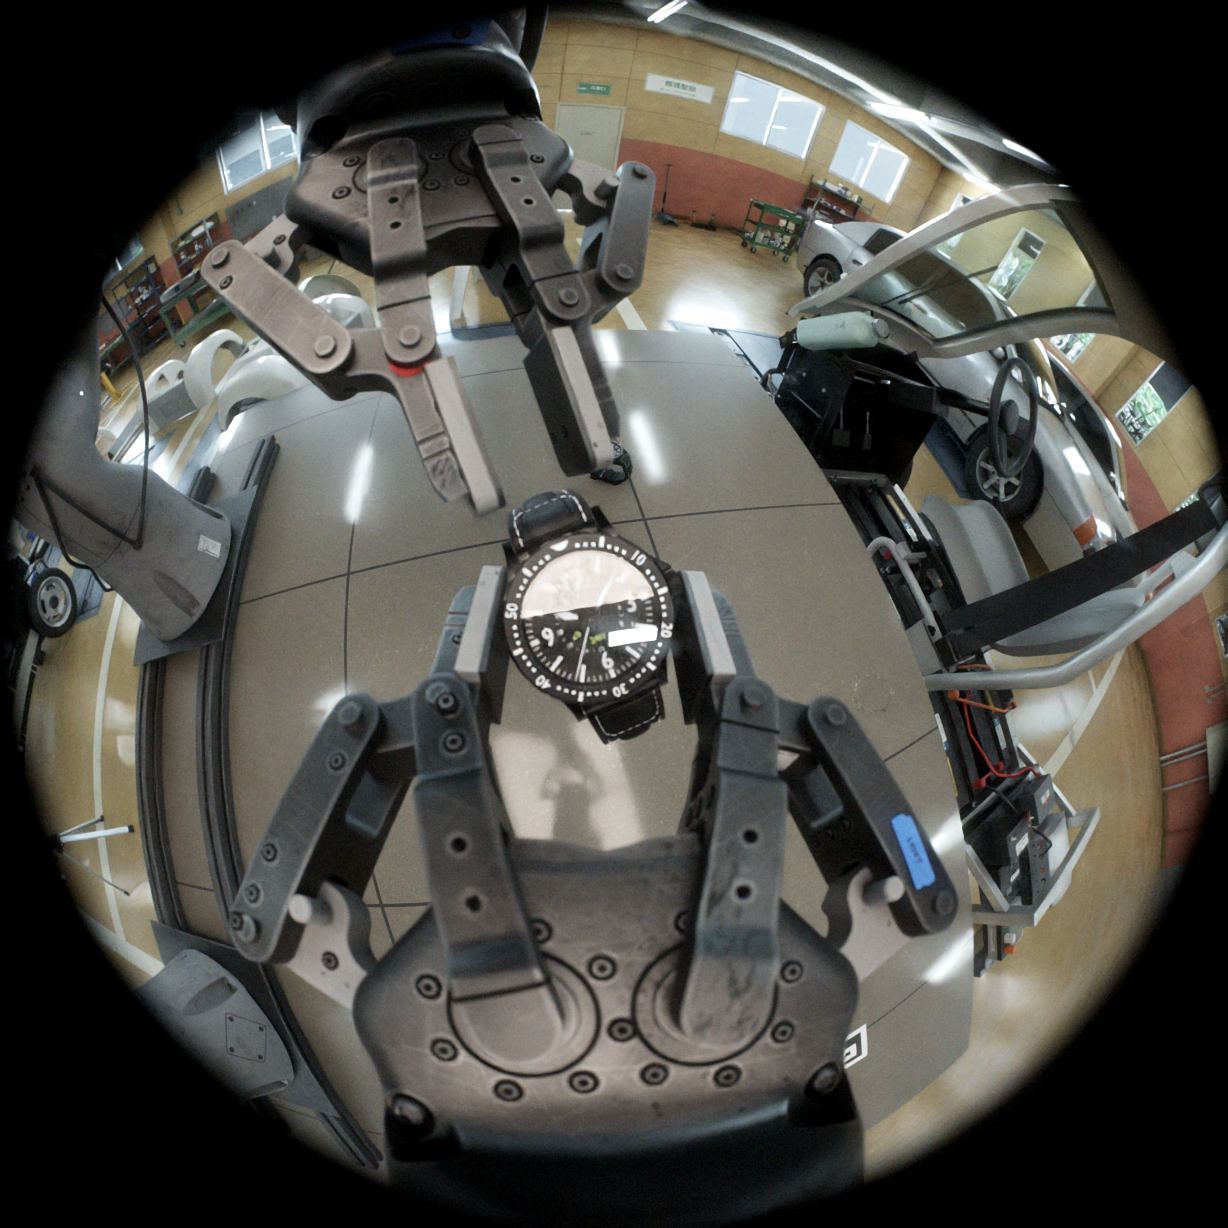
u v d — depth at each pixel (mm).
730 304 2561
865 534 1114
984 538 745
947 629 716
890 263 490
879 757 67
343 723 60
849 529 612
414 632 443
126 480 180
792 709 81
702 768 85
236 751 334
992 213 202
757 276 3199
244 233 1968
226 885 229
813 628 520
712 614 94
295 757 354
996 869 534
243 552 431
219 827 260
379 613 445
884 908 50
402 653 431
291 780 51
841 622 531
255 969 186
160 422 1354
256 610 414
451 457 77
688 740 437
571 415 85
